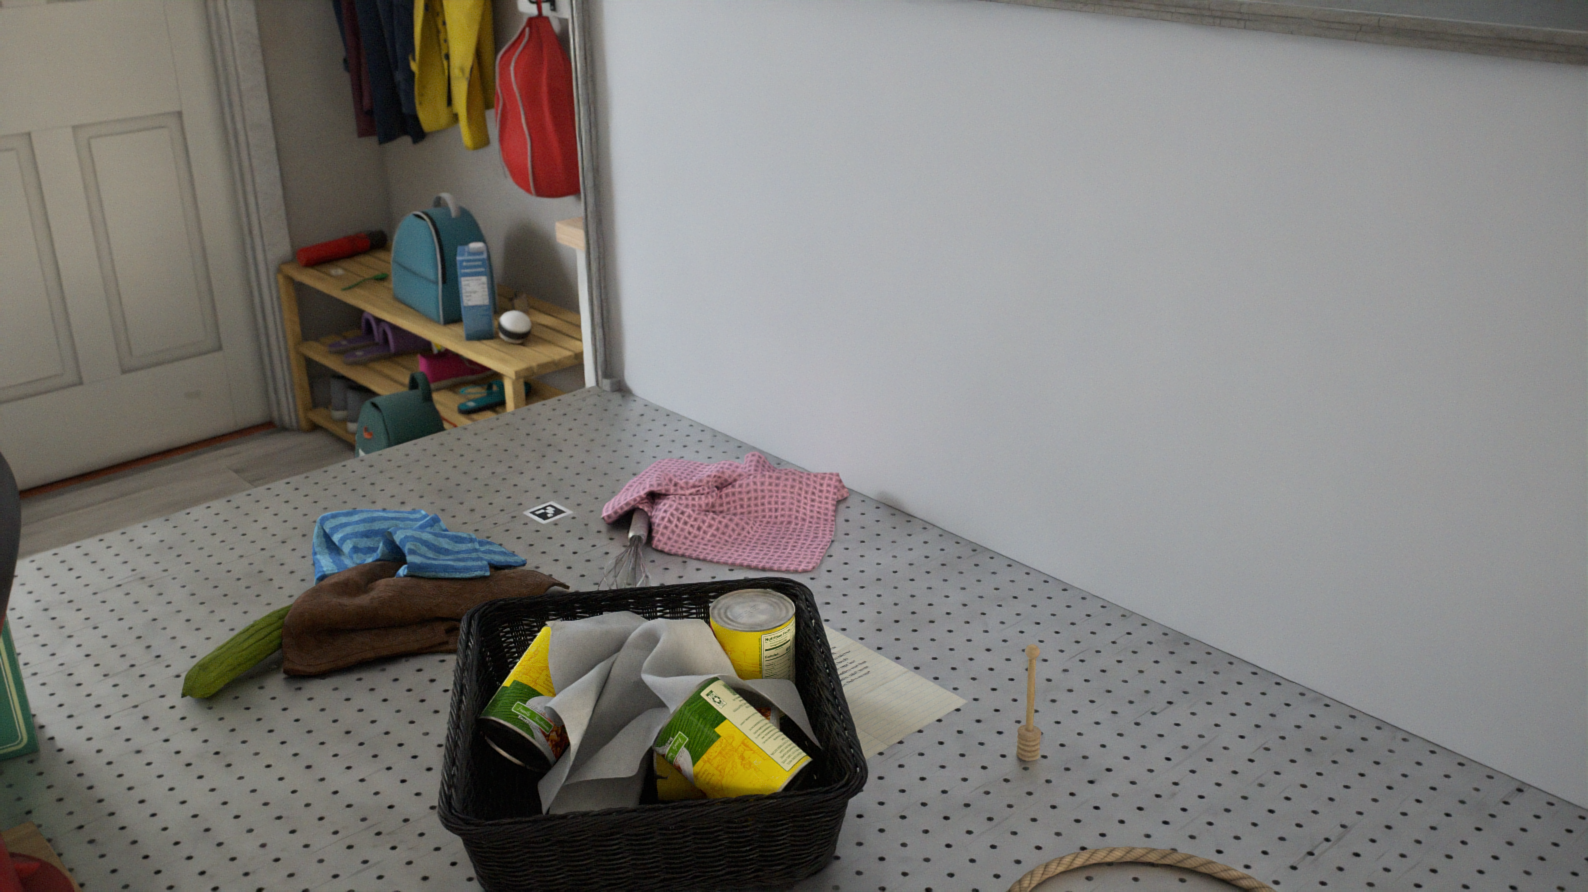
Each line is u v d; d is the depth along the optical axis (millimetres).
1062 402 1534
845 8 1609
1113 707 1381
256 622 1470
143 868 1189
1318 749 1316
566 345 3181
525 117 3099
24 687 1314
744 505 1752
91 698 1417
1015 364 1567
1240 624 1443
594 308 2103
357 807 1258
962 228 1570
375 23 3524
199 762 1320
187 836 1225
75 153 3468
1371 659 1345
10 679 1304
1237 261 1335
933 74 1542
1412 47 1167
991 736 1341
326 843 1214
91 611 1571
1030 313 1533
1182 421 1428
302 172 3772
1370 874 1163
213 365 3838
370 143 3875
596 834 1104
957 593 1582
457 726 1217
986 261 1558
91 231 3541
